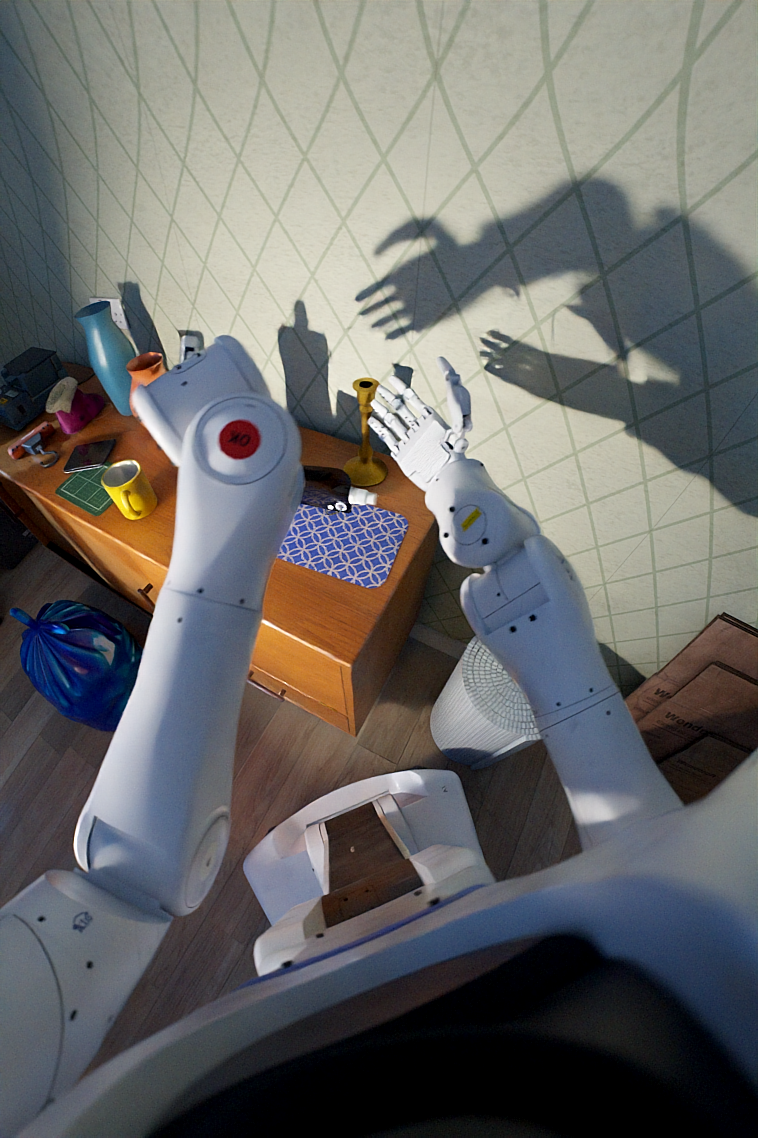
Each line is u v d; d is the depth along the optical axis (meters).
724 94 0.275
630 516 0.695
